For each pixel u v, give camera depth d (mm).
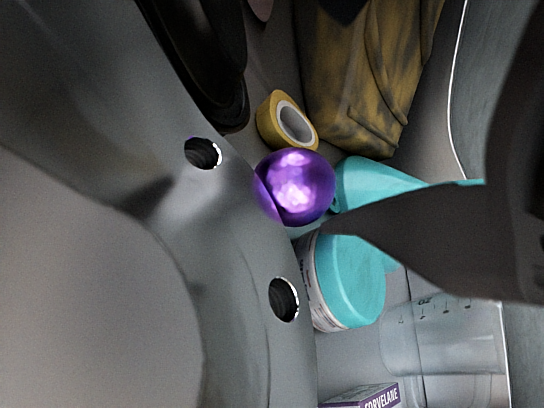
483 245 52
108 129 91
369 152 255
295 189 150
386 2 192
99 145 88
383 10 192
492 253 50
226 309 129
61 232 79
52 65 86
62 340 82
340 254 178
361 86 196
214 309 125
